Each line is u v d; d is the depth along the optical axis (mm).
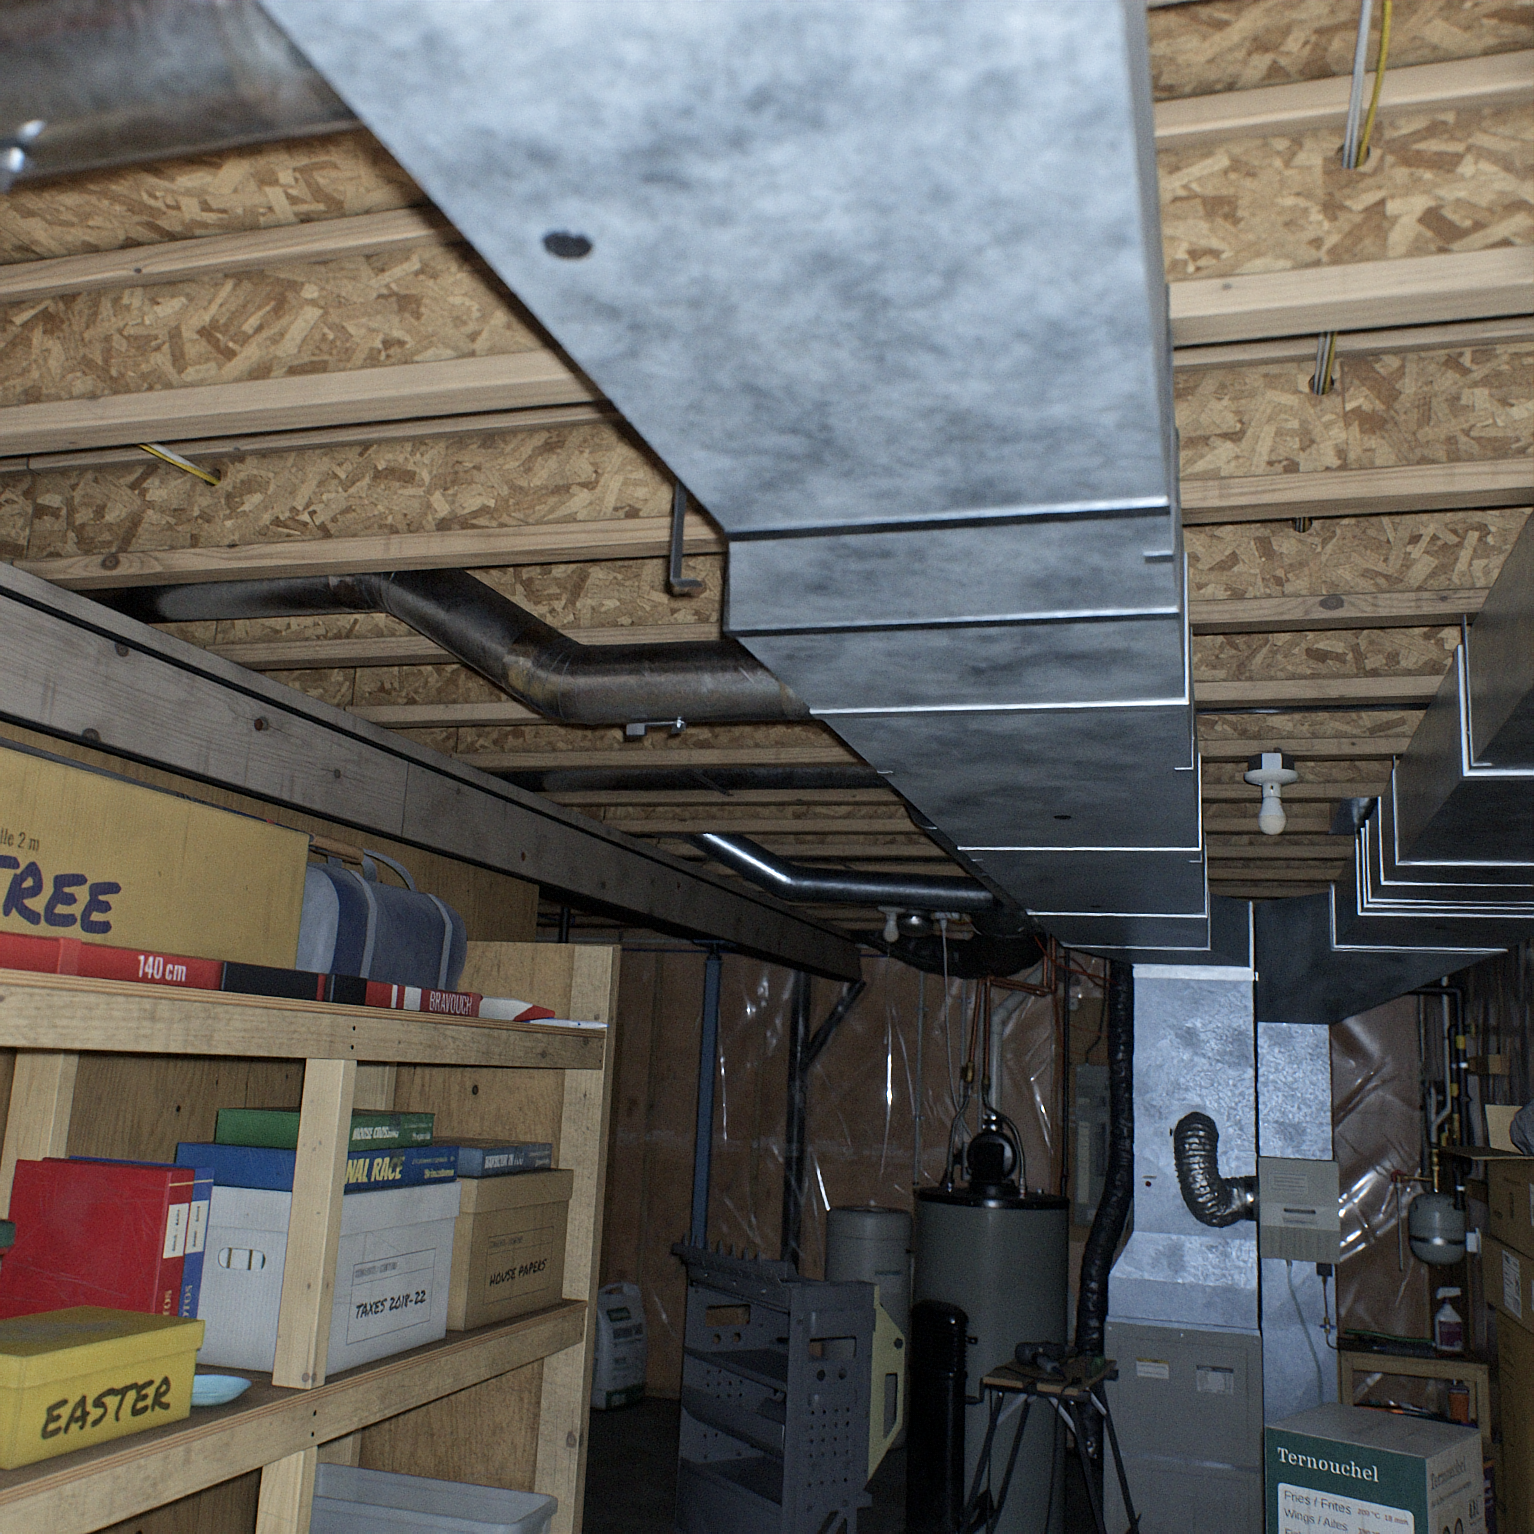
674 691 2262
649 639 2591
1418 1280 6772
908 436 1158
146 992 1768
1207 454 1895
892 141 793
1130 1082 5709
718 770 3944
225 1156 2271
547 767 3718
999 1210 5453
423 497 2235
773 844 5030
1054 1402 4655
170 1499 1801
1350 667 2733
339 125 878
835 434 1161
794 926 6602
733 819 4569
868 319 979
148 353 1808
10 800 1928
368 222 1714
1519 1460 3080
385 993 2368
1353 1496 2827
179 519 2364
